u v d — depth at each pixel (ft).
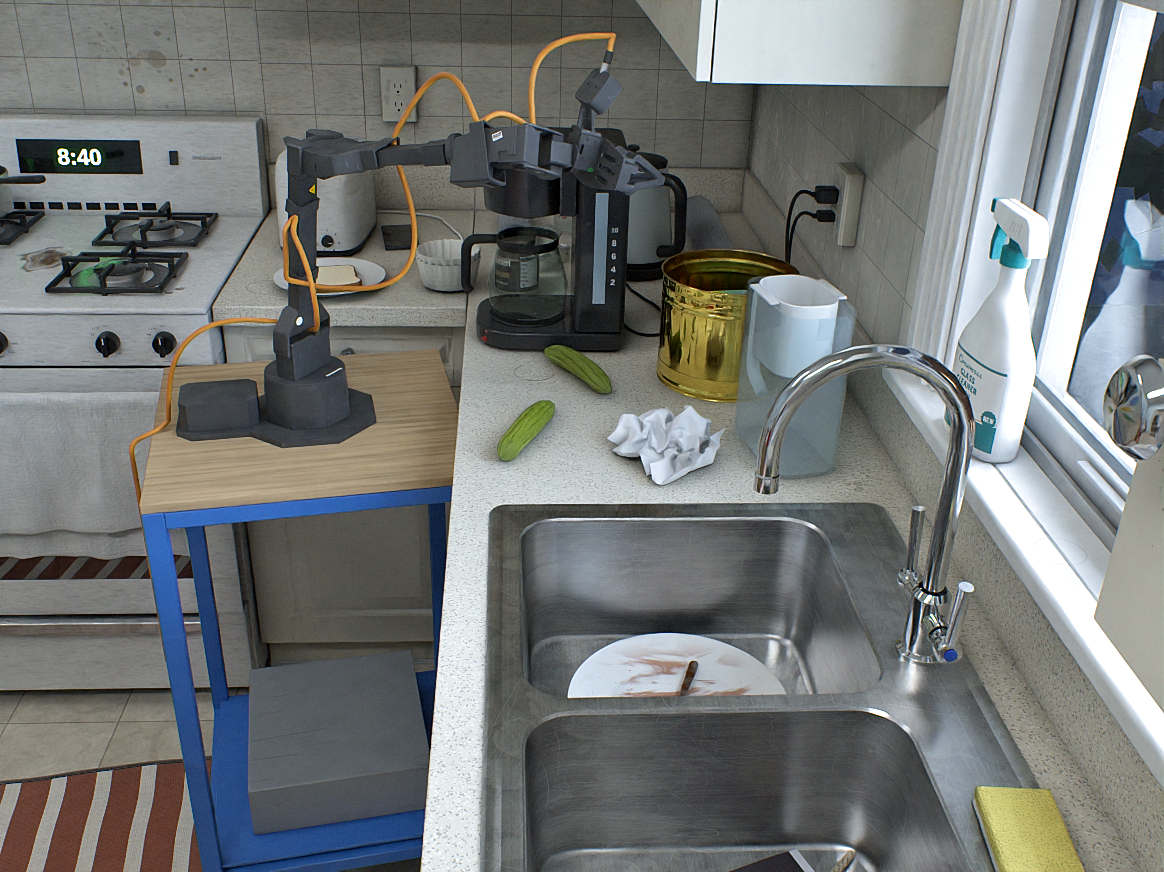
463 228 8.445
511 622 4.262
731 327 5.782
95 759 7.795
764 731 3.910
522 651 4.129
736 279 6.374
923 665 4.094
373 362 6.706
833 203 6.124
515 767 3.605
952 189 4.744
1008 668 4.110
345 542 8.003
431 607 8.318
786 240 6.203
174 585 5.480
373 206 8.234
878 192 5.768
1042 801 3.430
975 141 4.532
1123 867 3.323
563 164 4.928
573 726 3.859
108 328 6.932
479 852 3.313
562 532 4.932
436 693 3.915
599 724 3.861
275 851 6.487
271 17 8.178
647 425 5.448
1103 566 3.844
